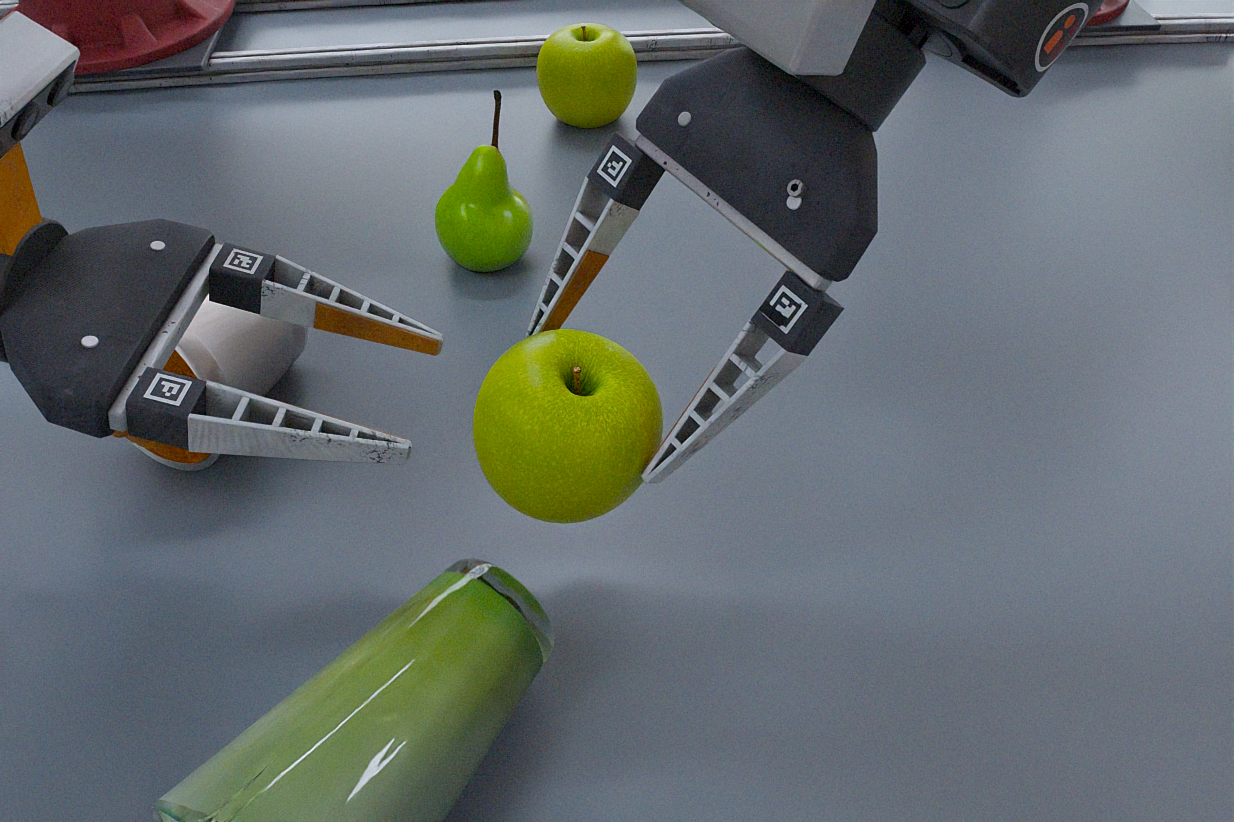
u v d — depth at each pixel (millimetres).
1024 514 472
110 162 711
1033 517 470
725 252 623
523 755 388
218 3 825
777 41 246
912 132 729
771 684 409
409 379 543
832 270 319
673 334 568
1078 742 389
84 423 324
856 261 327
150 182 690
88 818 370
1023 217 649
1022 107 756
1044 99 765
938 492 482
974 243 629
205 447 337
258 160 709
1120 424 514
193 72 788
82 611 437
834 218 313
